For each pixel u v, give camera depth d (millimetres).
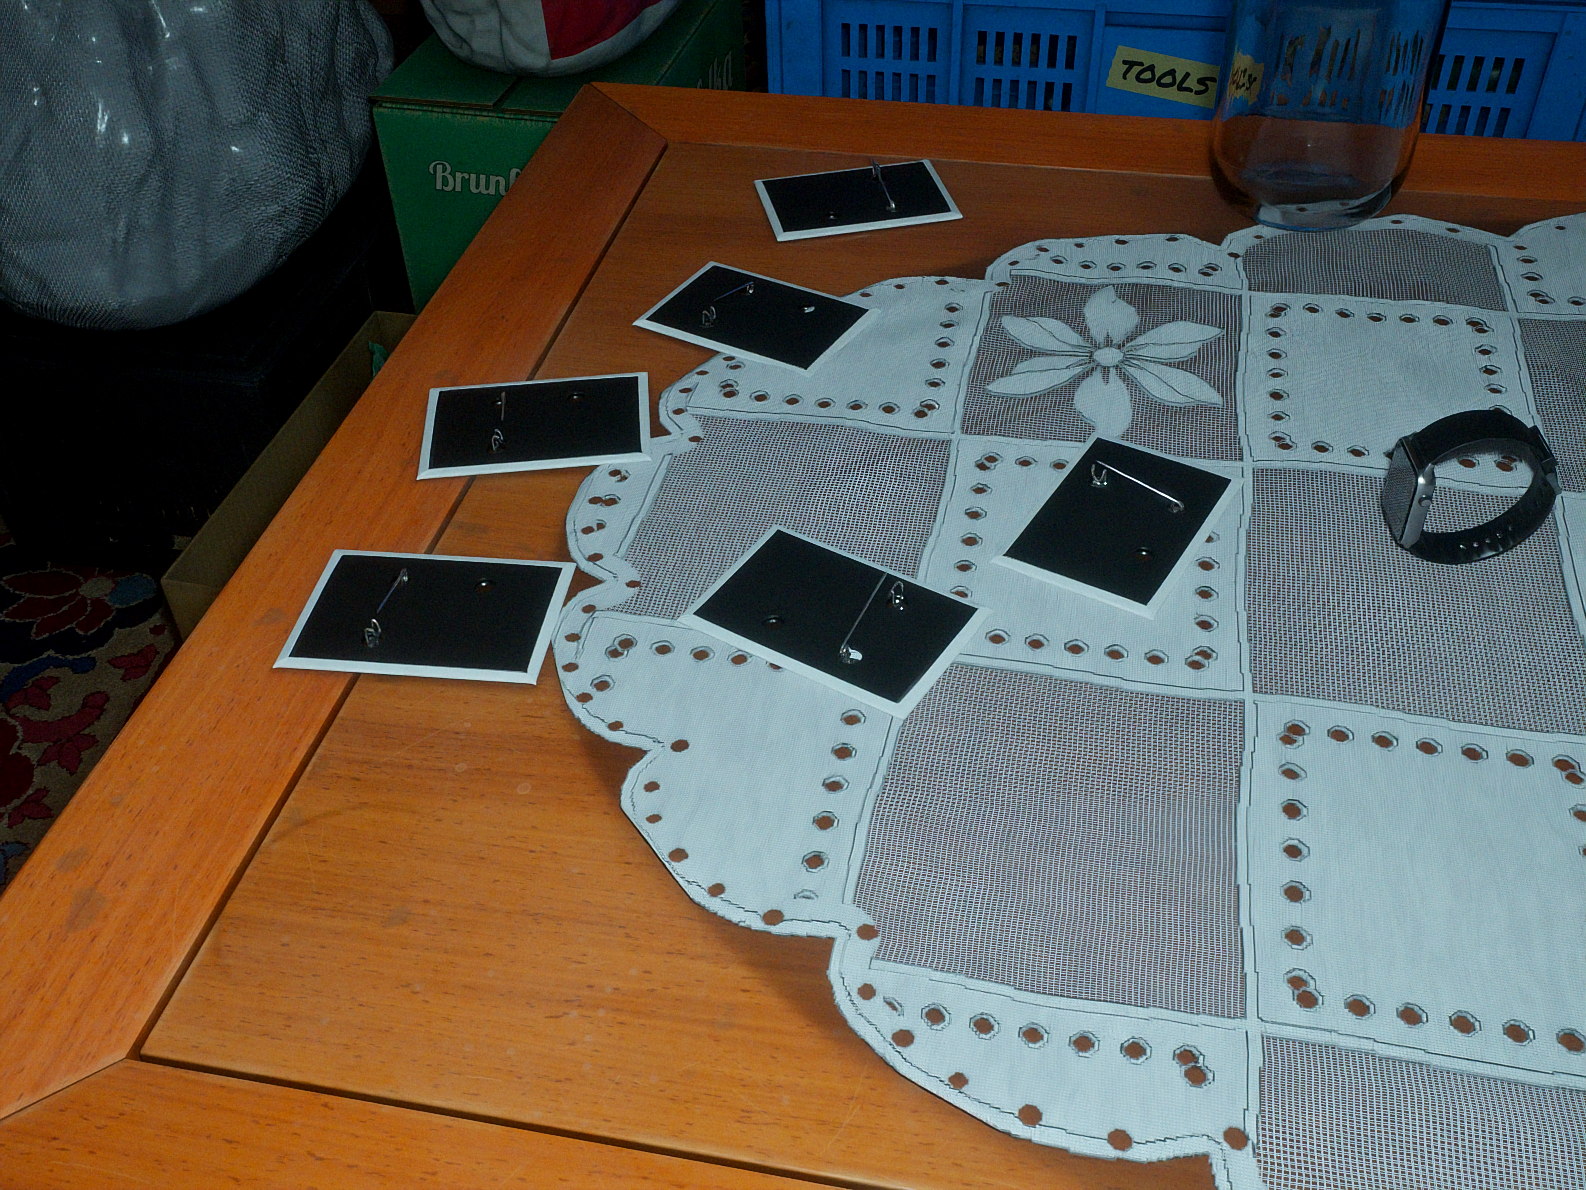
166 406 1160
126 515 1250
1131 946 384
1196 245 626
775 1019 371
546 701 451
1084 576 478
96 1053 369
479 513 517
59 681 1192
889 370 568
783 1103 355
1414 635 462
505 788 427
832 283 620
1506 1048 357
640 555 499
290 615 481
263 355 1149
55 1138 353
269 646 471
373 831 417
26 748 1141
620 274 629
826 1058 363
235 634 475
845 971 376
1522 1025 362
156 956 388
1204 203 660
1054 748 433
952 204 660
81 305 1068
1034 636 462
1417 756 424
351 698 454
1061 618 468
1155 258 618
